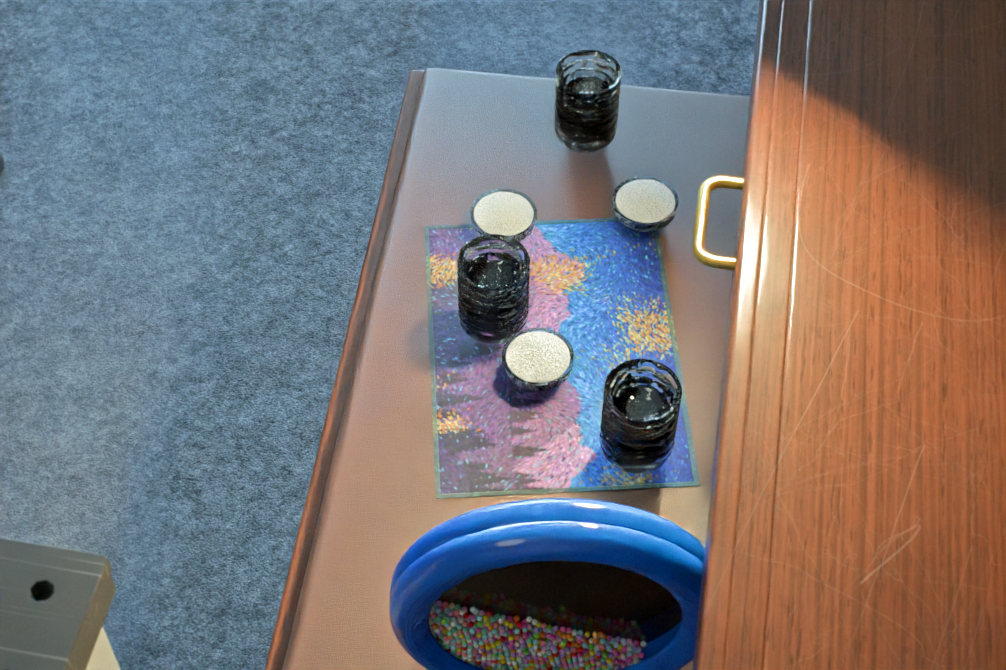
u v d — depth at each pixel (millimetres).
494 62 2139
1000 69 1063
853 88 1052
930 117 1035
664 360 1197
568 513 881
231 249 1931
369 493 1124
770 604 814
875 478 862
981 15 1097
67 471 1731
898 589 820
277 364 1823
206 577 1651
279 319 1864
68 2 2213
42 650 789
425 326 1218
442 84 1385
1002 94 1048
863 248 964
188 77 2119
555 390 1180
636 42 2164
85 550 1670
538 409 1169
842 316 932
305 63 2137
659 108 1367
